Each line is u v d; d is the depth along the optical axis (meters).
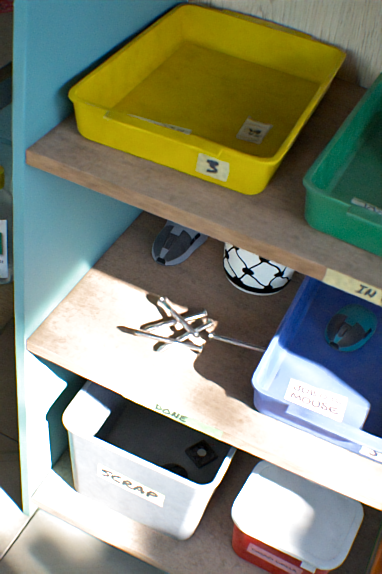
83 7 0.751
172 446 1.307
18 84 0.713
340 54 0.919
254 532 1.081
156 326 0.987
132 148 0.767
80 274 1.037
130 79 0.875
